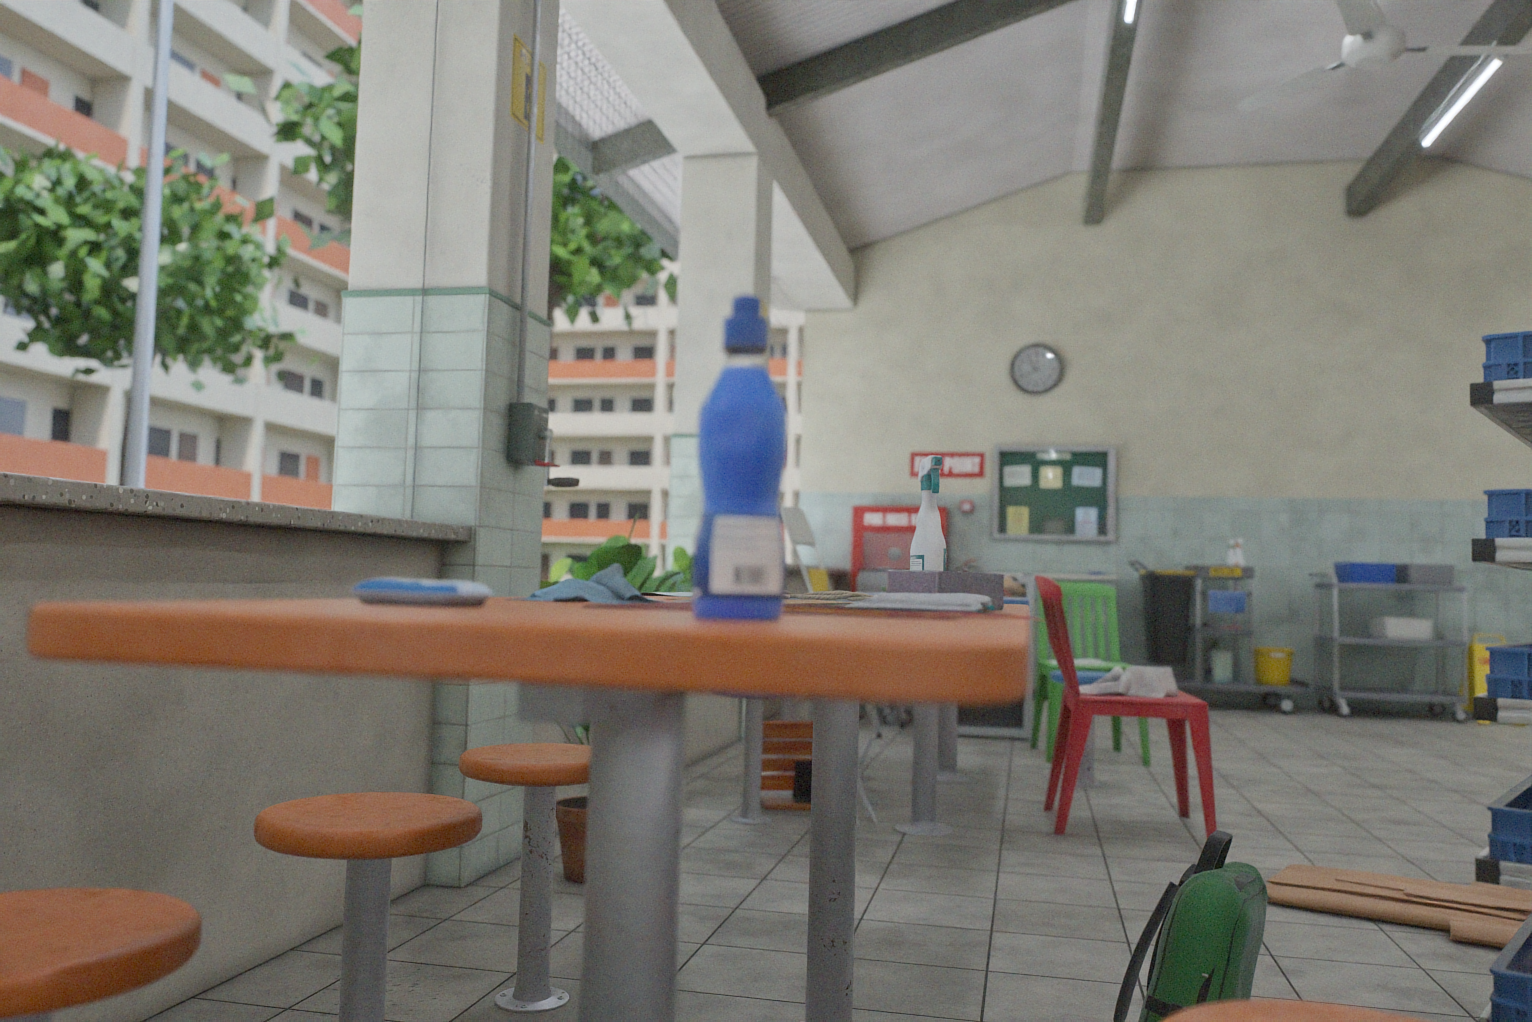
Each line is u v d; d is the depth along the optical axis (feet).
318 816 5.350
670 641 2.207
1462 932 9.076
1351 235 28.816
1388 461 28.274
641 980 3.230
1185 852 12.048
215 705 7.339
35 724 6.010
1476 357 28.039
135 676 6.678
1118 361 29.746
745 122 19.266
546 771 6.942
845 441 31.046
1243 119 26.713
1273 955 8.662
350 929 5.379
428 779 9.963
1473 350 28.063
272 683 7.889
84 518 6.303
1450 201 28.406
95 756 6.399
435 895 9.627
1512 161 27.573
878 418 30.908
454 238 10.345
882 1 19.511
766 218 20.868
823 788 6.752
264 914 7.839
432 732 10.019
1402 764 19.023
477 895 9.663
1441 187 28.470
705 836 12.149
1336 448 28.536
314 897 8.388
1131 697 12.955
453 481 10.151
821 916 6.700
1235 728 23.530
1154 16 22.071
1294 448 28.734
